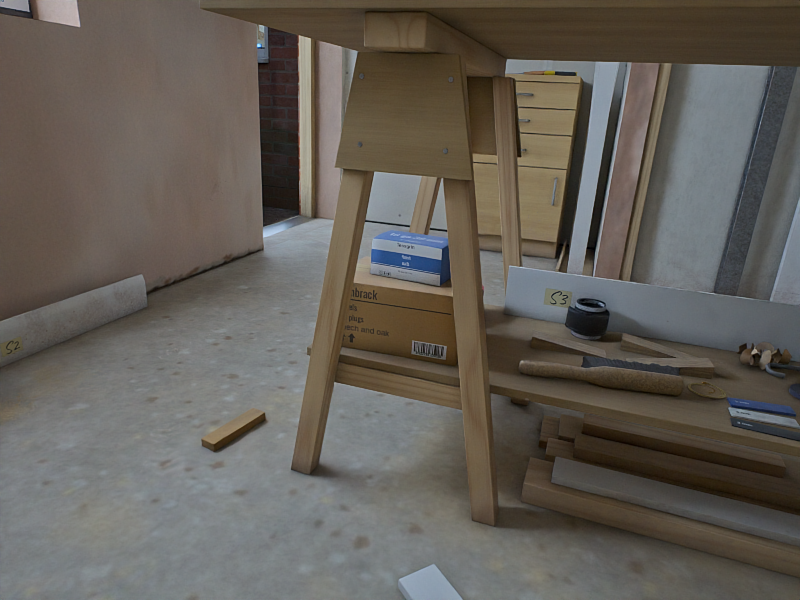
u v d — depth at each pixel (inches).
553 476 42.24
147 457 45.78
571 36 35.08
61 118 65.24
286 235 123.58
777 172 84.38
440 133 32.46
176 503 40.81
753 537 37.99
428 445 49.46
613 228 91.41
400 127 33.15
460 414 54.77
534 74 109.57
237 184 99.40
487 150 52.44
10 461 44.40
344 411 54.19
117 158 73.73
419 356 41.84
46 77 62.73
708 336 47.04
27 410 51.52
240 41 93.95
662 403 37.51
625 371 38.63
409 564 36.48
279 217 142.13
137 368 60.46
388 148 33.78
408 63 31.87
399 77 32.28
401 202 137.65
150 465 44.82
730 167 86.24
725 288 88.93
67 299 66.06
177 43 80.58
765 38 31.72
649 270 94.74
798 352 45.10
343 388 58.56
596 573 36.56
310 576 35.15
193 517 39.54
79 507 39.91
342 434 50.41
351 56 130.90
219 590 33.81
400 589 34.36
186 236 88.85
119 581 34.06
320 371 41.18
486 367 37.75
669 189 90.00
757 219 87.12
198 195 90.03
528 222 113.12
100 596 32.98
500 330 48.54
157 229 82.62
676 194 89.87
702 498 40.55
